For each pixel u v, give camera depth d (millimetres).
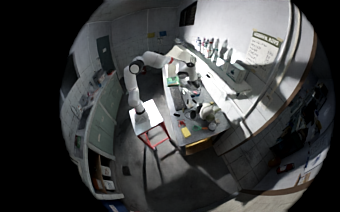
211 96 1206
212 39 850
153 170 1026
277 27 205
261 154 1358
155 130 1548
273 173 831
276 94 394
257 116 572
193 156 1322
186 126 849
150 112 985
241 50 563
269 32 280
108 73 1326
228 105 901
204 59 837
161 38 2474
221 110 1044
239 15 398
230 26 545
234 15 438
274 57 333
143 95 2151
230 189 903
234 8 386
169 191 823
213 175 1105
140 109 786
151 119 922
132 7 761
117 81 1656
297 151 681
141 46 2341
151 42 2420
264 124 511
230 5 393
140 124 849
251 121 637
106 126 976
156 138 1441
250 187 871
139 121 862
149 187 785
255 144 1536
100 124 802
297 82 236
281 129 1847
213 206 611
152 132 1507
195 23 1070
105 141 810
